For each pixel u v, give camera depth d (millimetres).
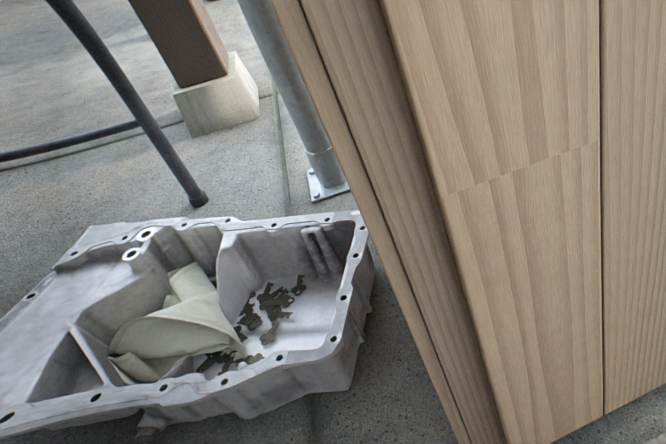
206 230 830
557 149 329
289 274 870
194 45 1122
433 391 714
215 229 830
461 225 331
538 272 393
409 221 336
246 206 1020
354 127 282
